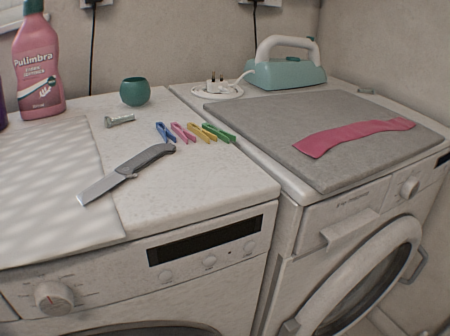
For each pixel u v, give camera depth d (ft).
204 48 2.773
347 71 3.057
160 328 1.263
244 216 1.167
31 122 1.683
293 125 1.649
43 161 1.242
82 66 2.295
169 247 1.047
